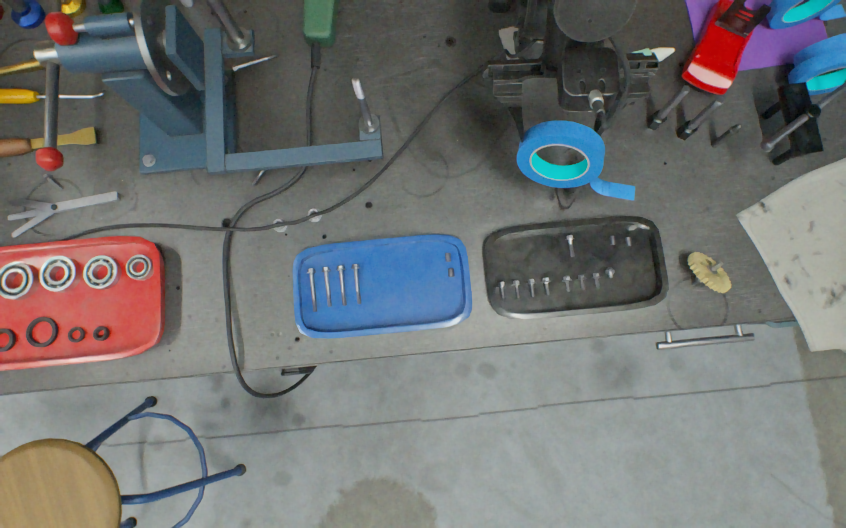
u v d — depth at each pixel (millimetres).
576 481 1526
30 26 796
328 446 1552
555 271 722
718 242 730
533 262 725
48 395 1589
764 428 1545
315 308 713
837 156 750
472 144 761
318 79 782
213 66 629
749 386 1567
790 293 715
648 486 1521
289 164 606
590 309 692
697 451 1536
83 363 713
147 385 1590
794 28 782
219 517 1522
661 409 1558
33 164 764
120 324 717
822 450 1532
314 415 1569
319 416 1568
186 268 734
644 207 741
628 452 1538
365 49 789
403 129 766
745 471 1525
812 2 757
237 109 775
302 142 765
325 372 1590
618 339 1596
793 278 719
